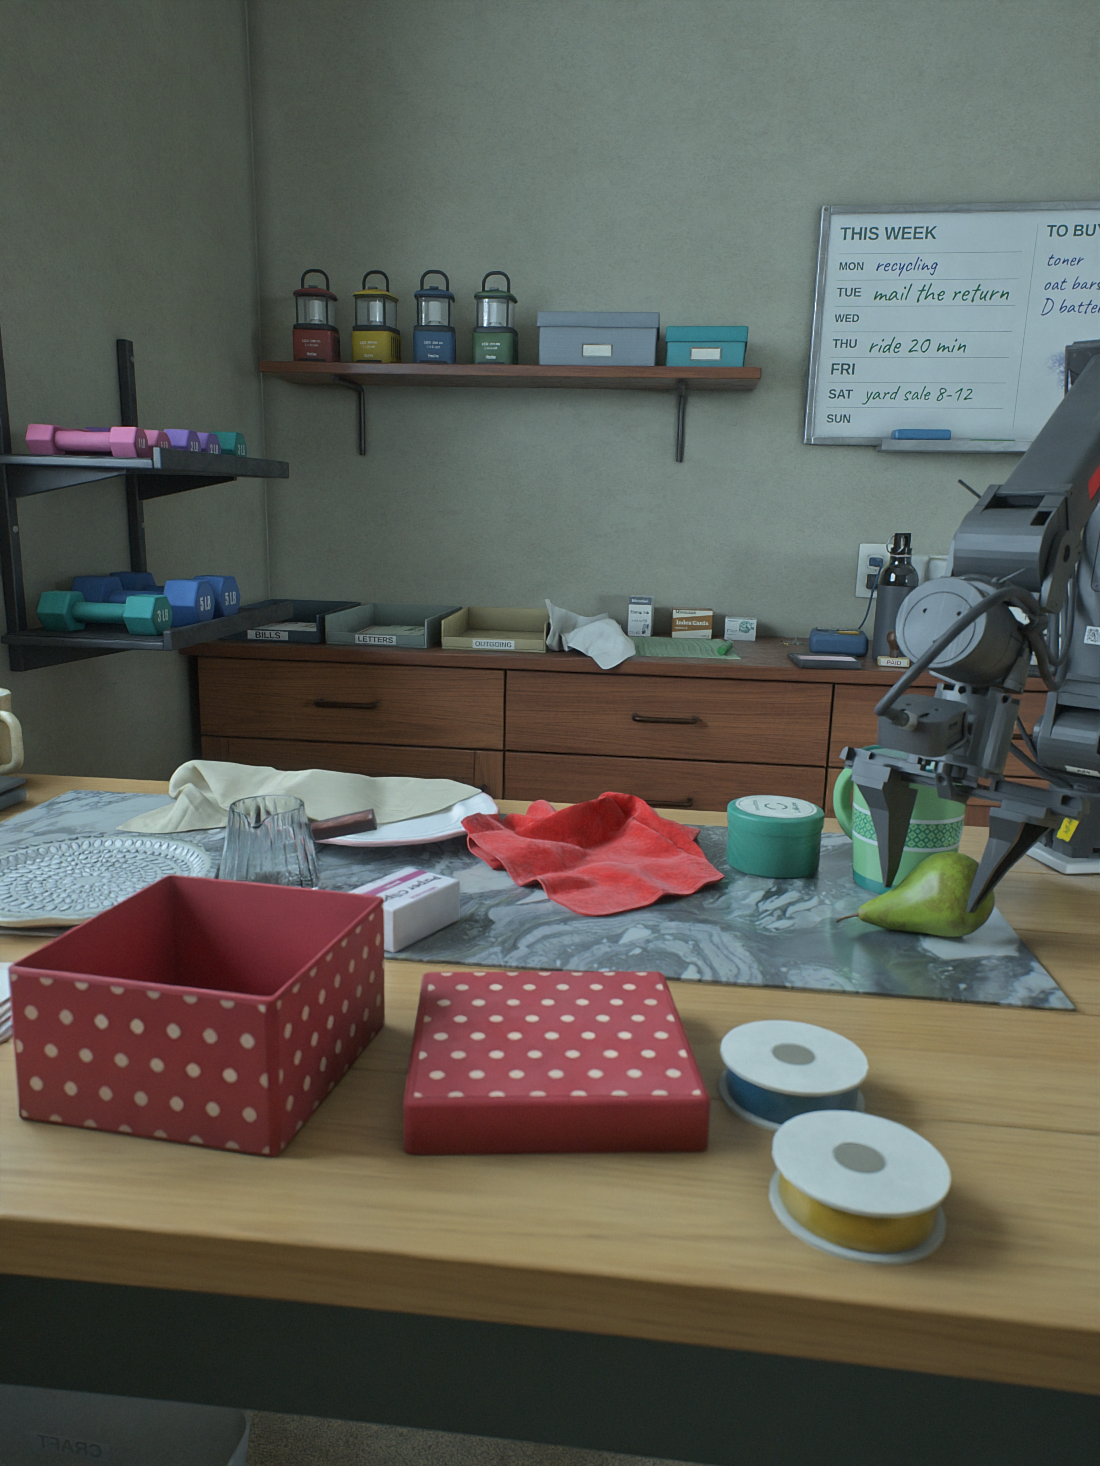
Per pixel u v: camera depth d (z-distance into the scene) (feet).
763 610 7.828
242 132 7.422
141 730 6.377
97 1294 1.759
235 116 7.304
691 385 7.283
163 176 6.364
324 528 8.079
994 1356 1.418
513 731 6.682
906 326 7.300
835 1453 1.661
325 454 7.963
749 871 3.006
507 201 7.460
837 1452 1.660
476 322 7.194
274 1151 1.687
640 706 6.556
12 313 5.020
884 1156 1.603
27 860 2.912
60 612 4.980
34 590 5.270
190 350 6.782
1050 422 2.730
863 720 6.418
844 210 7.176
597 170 7.354
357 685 6.737
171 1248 1.532
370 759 6.828
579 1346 1.676
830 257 7.266
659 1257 1.491
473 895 2.801
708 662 6.473
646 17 7.134
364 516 8.025
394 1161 1.689
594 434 7.710
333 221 7.620
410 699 6.716
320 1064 1.819
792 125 7.163
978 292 7.208
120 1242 1.540
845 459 7.549
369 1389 1.737
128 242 6.003
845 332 7.350
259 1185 1.624
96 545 5.800
